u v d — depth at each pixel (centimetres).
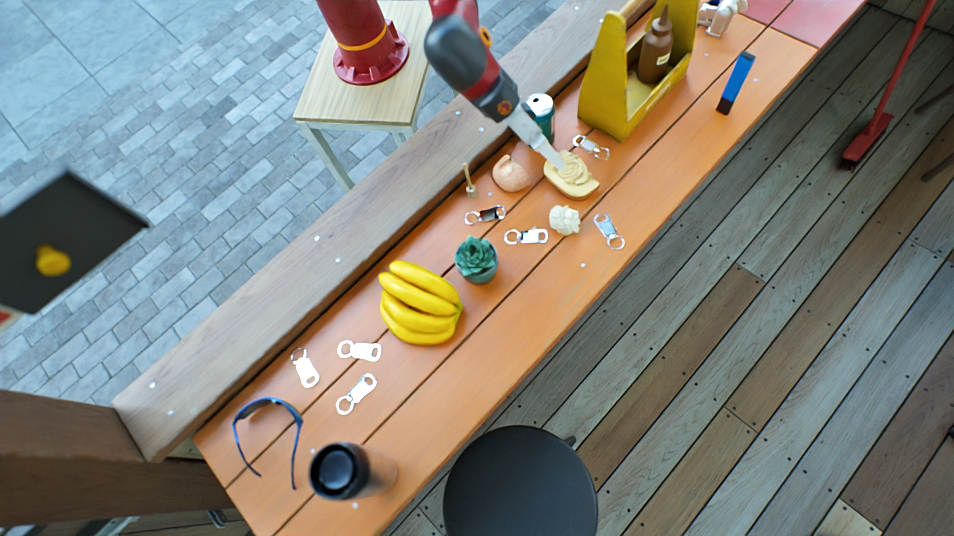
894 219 190.6
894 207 192.6
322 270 98.6
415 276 91.2
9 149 270.9
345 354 96.0
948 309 174.7
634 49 111.7
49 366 212.5
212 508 117.6
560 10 119.8
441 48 77.6
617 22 83.4
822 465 160.0
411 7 136.4
